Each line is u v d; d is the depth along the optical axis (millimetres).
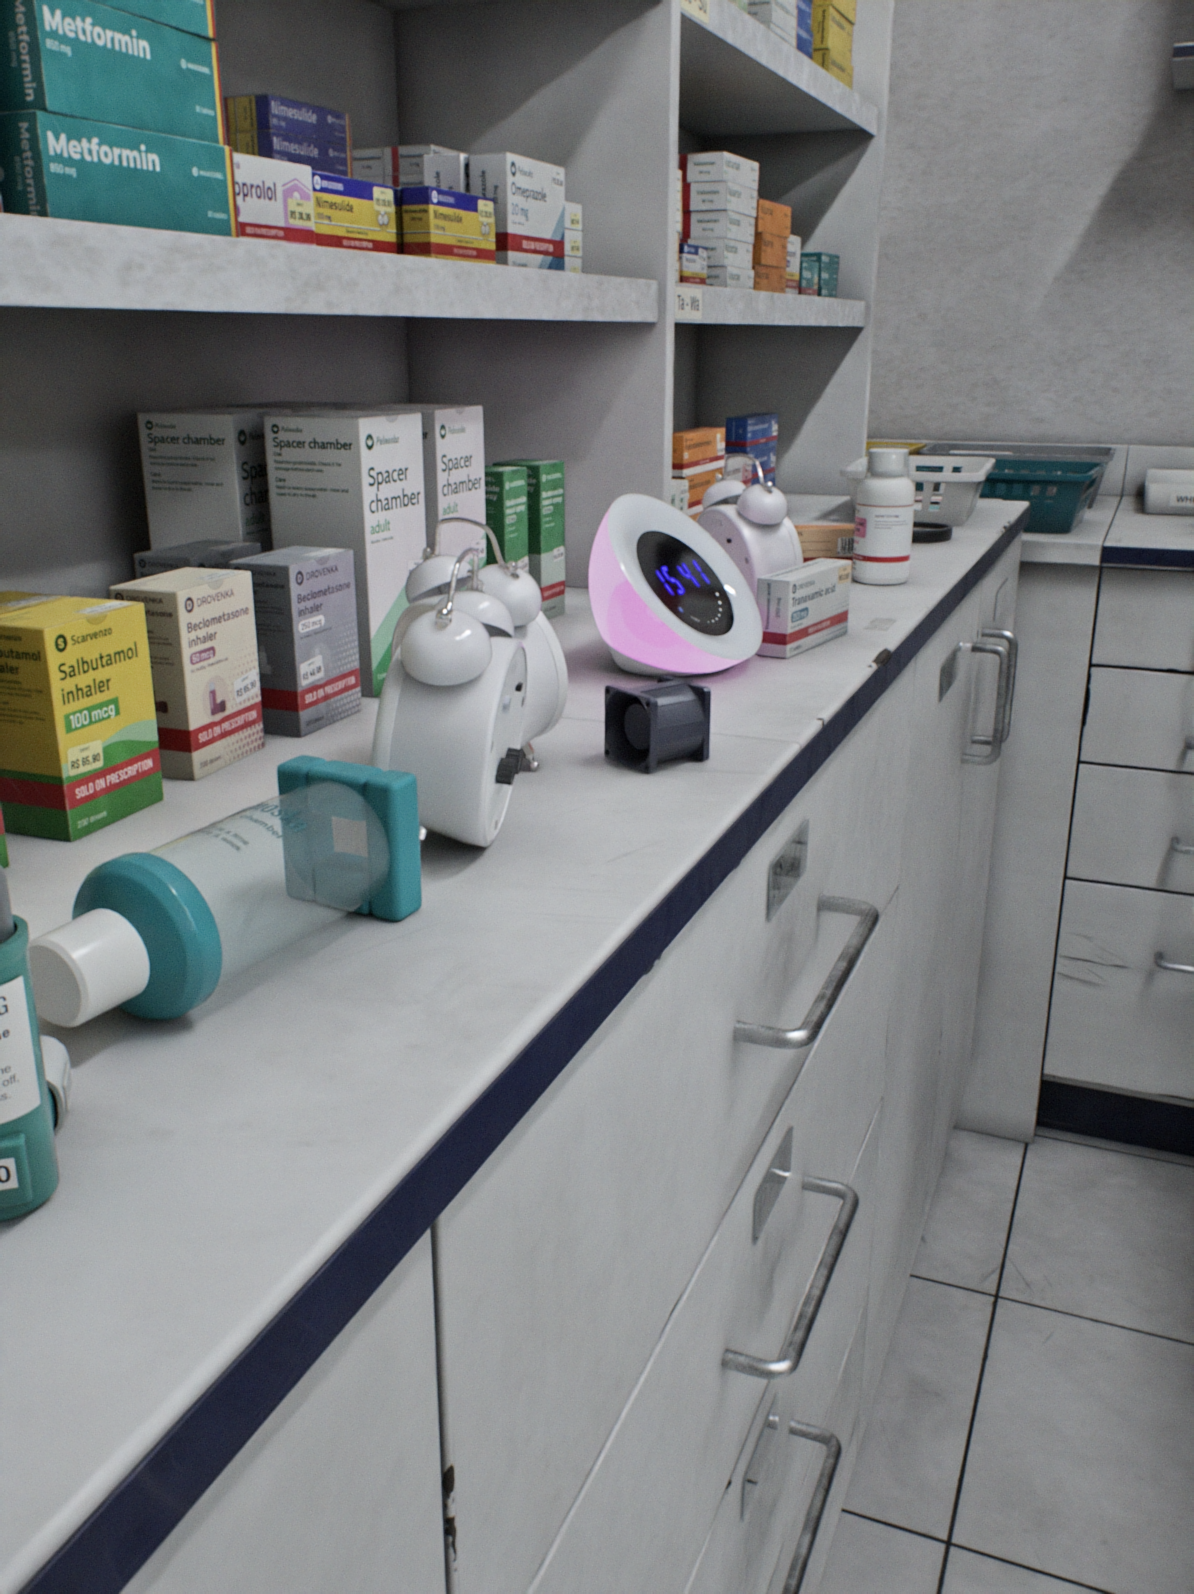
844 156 1731
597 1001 480
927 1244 1860
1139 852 1901
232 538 830
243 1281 316
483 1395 445
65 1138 372
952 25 2204
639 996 545
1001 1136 2105
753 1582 921
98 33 541
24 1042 328
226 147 613
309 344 1043
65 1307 308
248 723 706
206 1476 291
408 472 824
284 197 689
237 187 656
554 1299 496
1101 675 1851
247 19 934
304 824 468
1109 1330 1701
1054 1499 1456
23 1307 308
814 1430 973
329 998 450
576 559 1173
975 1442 1529
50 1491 259
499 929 502
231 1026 432
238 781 669
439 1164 378
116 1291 313
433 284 760
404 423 813
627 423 1121
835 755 846
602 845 585
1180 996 1939
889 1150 1308
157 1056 414
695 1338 695
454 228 825
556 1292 497
